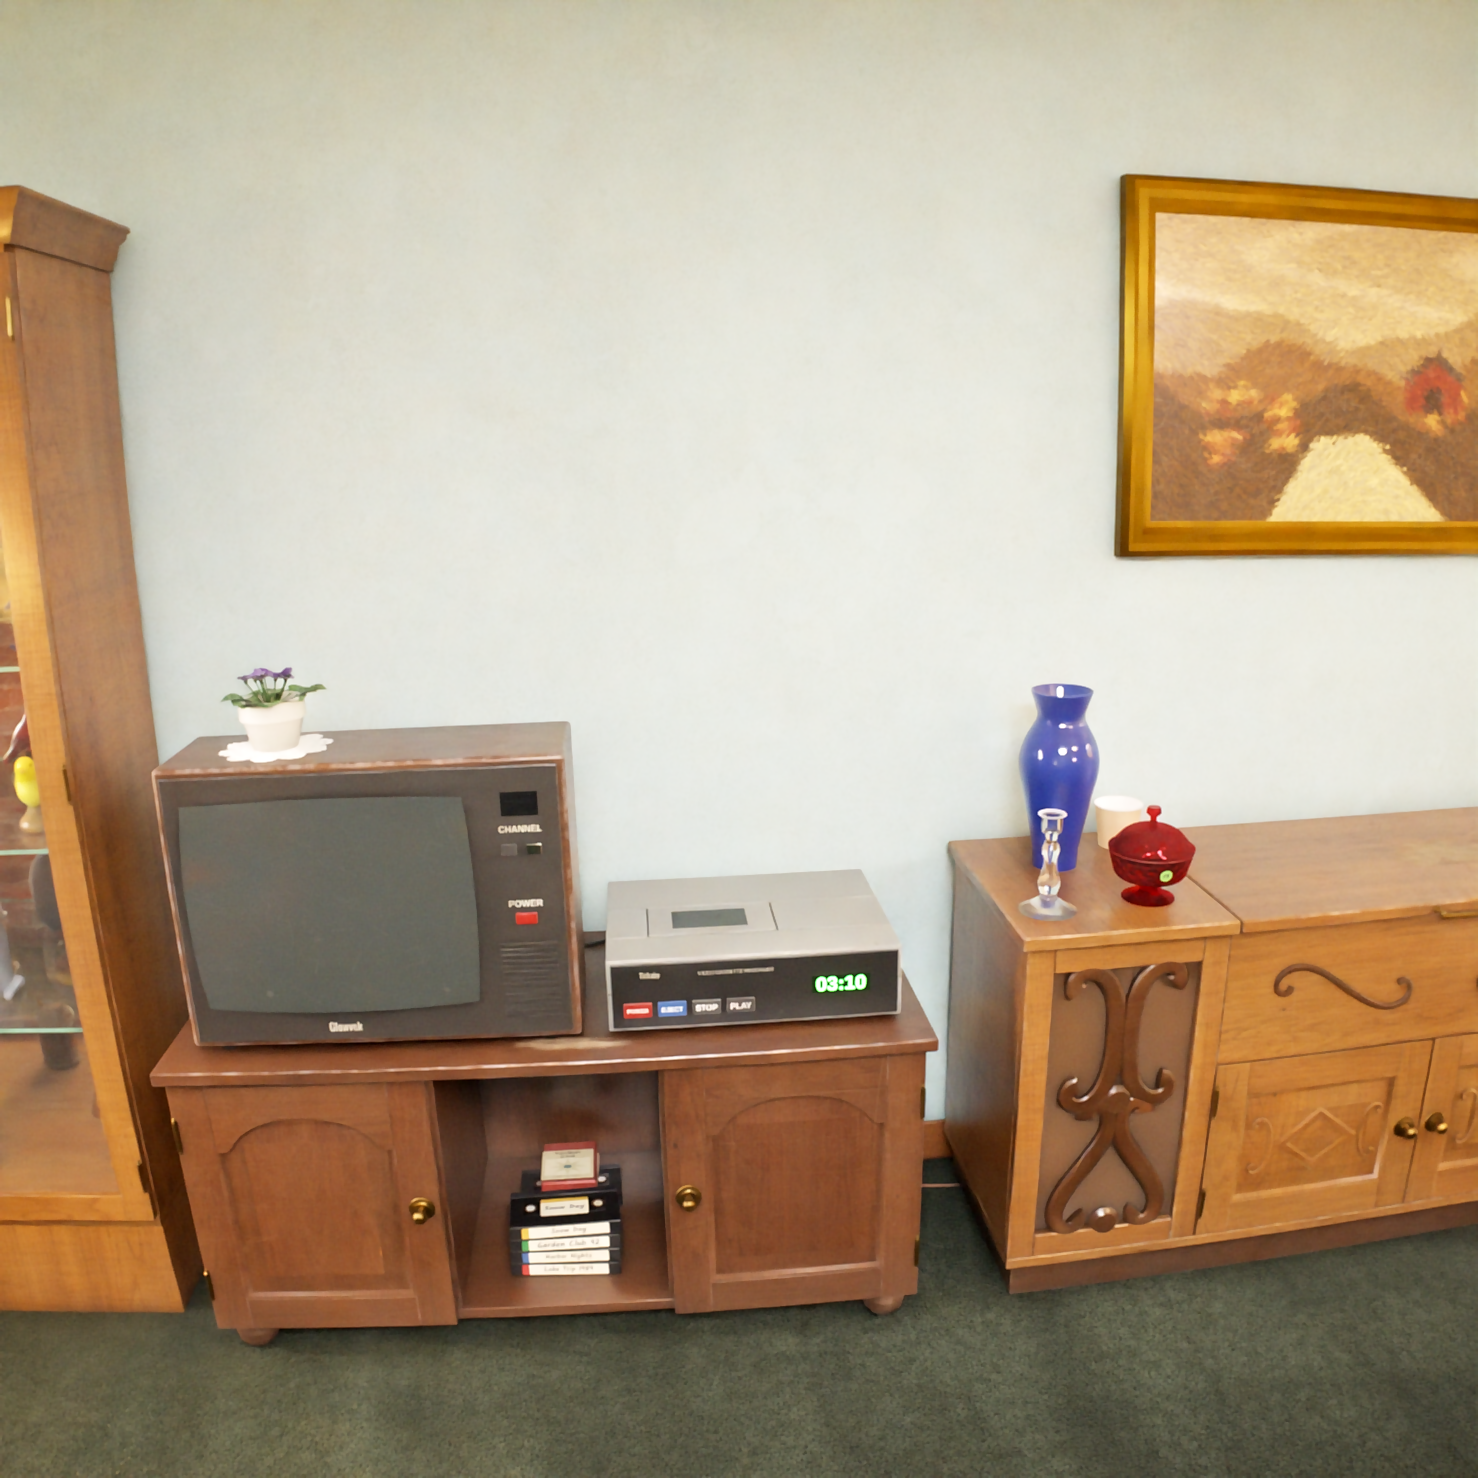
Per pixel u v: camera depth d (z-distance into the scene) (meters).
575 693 2.182
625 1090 2.336
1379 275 2.110
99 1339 1.918
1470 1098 2.010
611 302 2.028
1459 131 2.069
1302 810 2.365
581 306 2.025
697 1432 1.757
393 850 1.723
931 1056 2.419
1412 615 2.288
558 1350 1.938
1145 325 2.077
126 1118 1.887
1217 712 2.298
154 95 1.875
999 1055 2.018
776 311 2.055
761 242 2.025
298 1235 1.831
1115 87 2.007
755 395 2.086
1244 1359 1.842
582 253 2.004
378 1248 1.848
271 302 1.976
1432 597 2.283
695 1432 1.757
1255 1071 1.945
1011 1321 1.976
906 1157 1.885
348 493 2.064
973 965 2.169
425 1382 1.858
